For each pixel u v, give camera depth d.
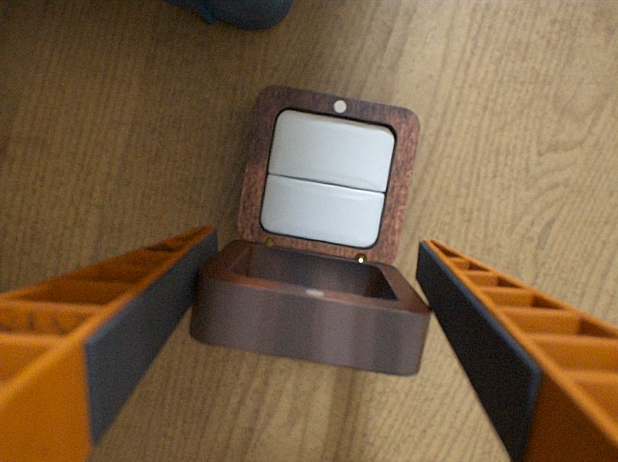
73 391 0.058
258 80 0.179
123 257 0.096
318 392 0.187
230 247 0.142
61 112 0.180
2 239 0.182
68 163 0.181
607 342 0.067
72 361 0.057
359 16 0.178
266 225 0.161
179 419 0.188
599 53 0.180
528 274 0.185
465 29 0.179
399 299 0.115
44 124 0.180
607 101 0.181
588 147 0.182
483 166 0.182
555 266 0.185
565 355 0.067
